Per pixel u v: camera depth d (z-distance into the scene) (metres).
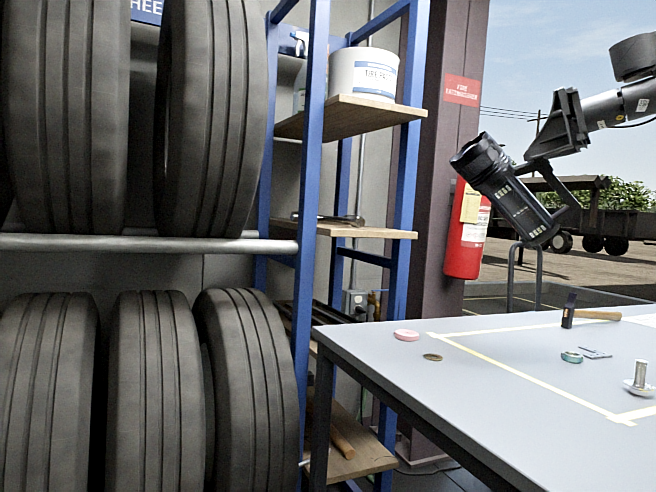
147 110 1.442
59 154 0.772
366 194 1.830
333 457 1.193
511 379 0.705
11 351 0.862
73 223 0.887
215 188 0.914
